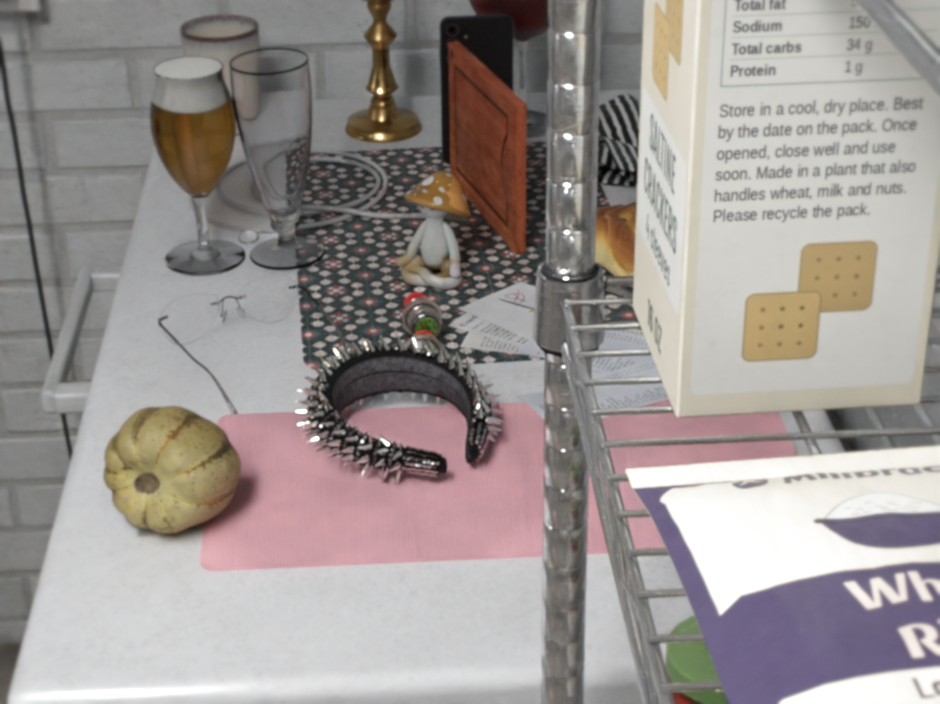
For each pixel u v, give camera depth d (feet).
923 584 1.896
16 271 7.401
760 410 2.504
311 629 3.847
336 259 5.539
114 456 4.093
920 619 1.838
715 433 4.547
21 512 7.965
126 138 7.154
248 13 6.940
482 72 5.592
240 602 3.938
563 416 3.006
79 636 3.833
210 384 4.836
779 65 2.260
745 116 2.289
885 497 2.067
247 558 4.068
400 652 3.771
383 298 5.288
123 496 4.106
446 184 5.276
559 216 2.834
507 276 5.415
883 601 1.872
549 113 2.774
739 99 2.277
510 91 5.430
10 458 7.829
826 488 2.099
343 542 4.122
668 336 2.523
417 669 3.722
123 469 4.099
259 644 3.801
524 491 4.310
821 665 1.795
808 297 2.425
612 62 7.132
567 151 2.776
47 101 7.059
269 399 4.758
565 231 2.844
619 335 5.040
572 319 2.806
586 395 2.592
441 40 5.995
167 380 4.859
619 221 5.405
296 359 4.961
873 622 1.848
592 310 2.902
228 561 4.058
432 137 6.494
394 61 7.071
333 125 6.616
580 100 2.736
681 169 2.367
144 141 7.165
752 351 2.457
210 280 5.426
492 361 4.926
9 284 7.445
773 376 2.479
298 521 4.203
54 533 4.207
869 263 2.408
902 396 2.515
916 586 1.892
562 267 2.873
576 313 2.892
